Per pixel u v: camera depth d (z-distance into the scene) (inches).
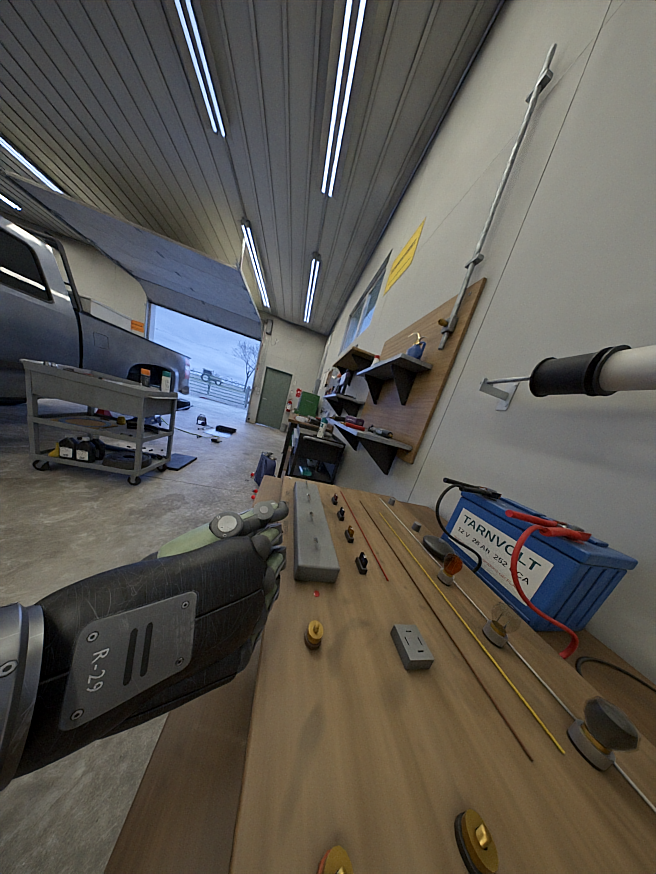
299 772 4.46
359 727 5.37
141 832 3.84
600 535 13.25
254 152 76.11
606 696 8.86
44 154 102.89
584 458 14.79
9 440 70.84
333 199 84.62
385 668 6.87
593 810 5.04
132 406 58.25
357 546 13.12
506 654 8.60
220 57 55.84
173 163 89.18
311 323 217.54
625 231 15.35
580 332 16.66
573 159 20.14
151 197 111.41
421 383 35.73
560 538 11.06
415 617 9.15
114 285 196.66
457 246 35.70
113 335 80.64
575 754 6.01
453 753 5.37
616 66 18.20
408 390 38.97
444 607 10.18
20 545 38.40
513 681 7.59
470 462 23.72
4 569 34.02
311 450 67.55
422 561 13.51
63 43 61.89
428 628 8.79
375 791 4.49
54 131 90.15
